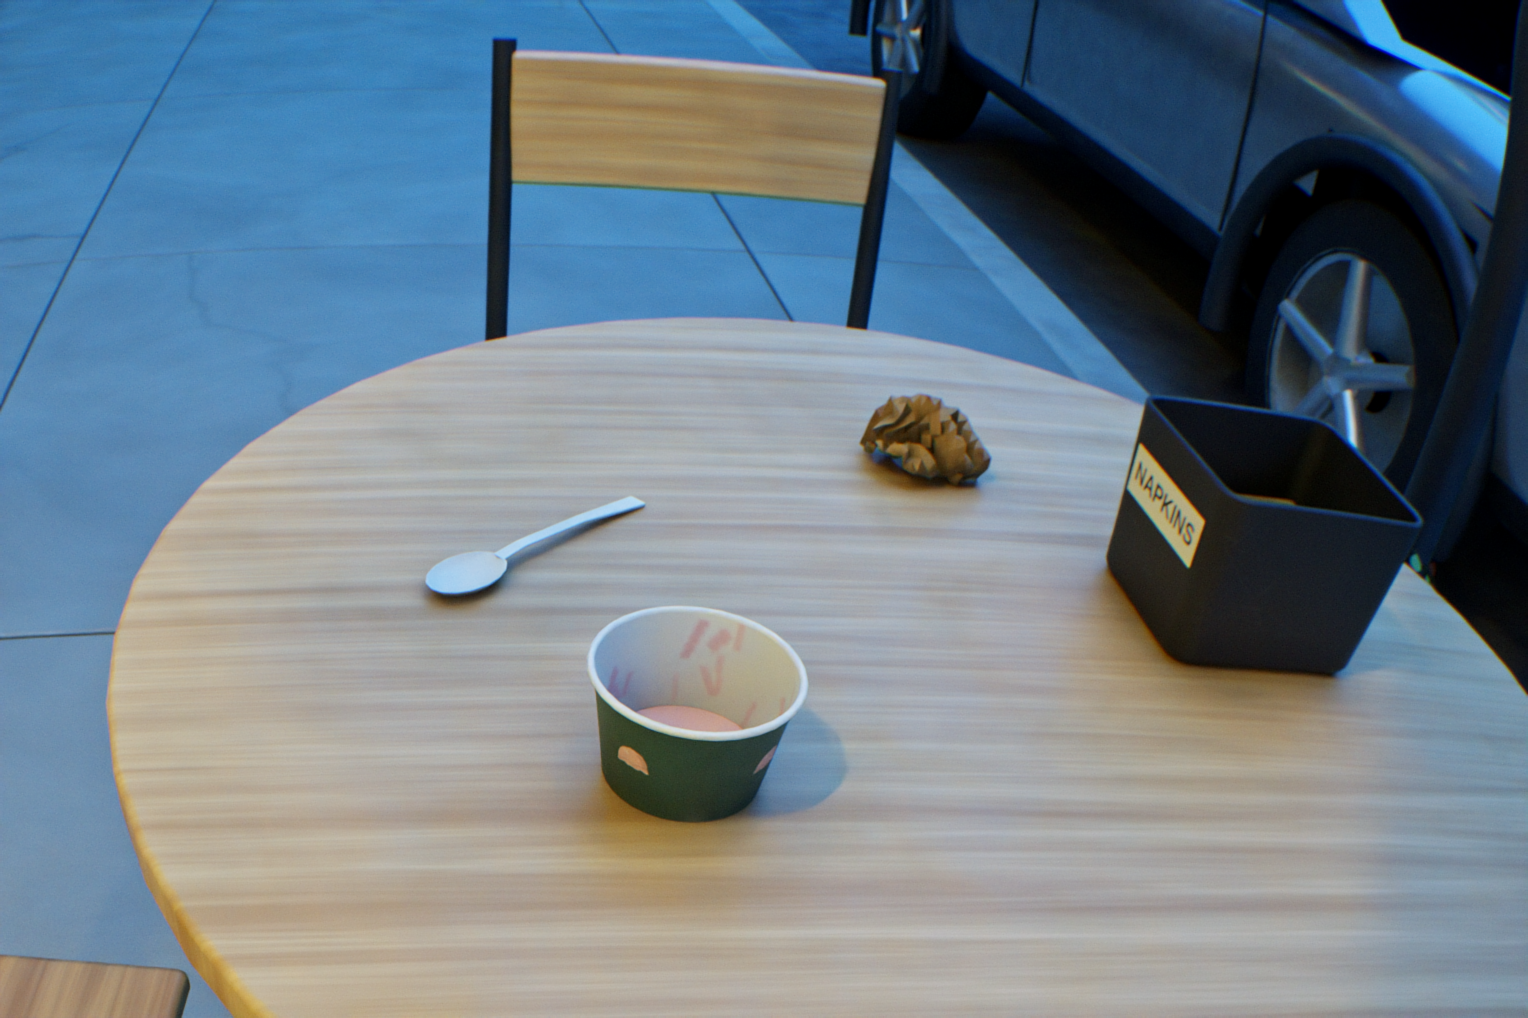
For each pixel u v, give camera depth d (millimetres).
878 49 4090
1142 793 518
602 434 701
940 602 602
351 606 593
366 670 562
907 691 557
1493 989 452
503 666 564
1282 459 585
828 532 639
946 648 578
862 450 697
